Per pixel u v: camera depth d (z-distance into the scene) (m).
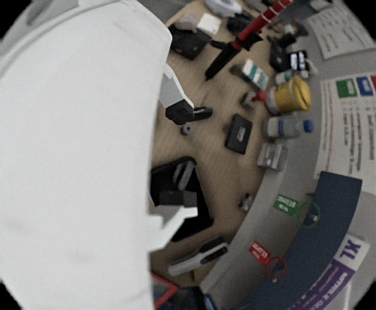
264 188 0.393
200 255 0.334
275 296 0.085
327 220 0.086
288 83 0.270
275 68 0.379
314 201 0.118
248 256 0.349
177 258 0.371
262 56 0.369
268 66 0.381
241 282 0.300
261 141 0.398
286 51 0.401
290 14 0.359
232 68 0.317
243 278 0.305
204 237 0.385
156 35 0.052
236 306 0.122
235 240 0.405
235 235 0.419
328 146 0.221
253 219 0.380
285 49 0.393
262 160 0.378
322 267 0.056
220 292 0.338
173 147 0.325
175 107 0.089
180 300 0.473
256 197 0.411
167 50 0.062
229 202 0.391
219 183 0.372
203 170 0.353
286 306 0.057
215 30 0.305
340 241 0.053
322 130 0.248
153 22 0.052
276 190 0.367
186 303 0.473
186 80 0.311
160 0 0.834
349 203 0.062
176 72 0.301
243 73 0.331
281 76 0.339
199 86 0.322
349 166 0.142
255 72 0.332
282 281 0.095
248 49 0.170
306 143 0.309
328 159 0.215
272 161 0.336
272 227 0.328
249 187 0.406
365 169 0.088
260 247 0.154
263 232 0.350
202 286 0.399
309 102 0.245
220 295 0.326
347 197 0.067
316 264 0.067
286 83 0.279
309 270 0.071
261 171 0.413
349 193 0.066
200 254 0.336
